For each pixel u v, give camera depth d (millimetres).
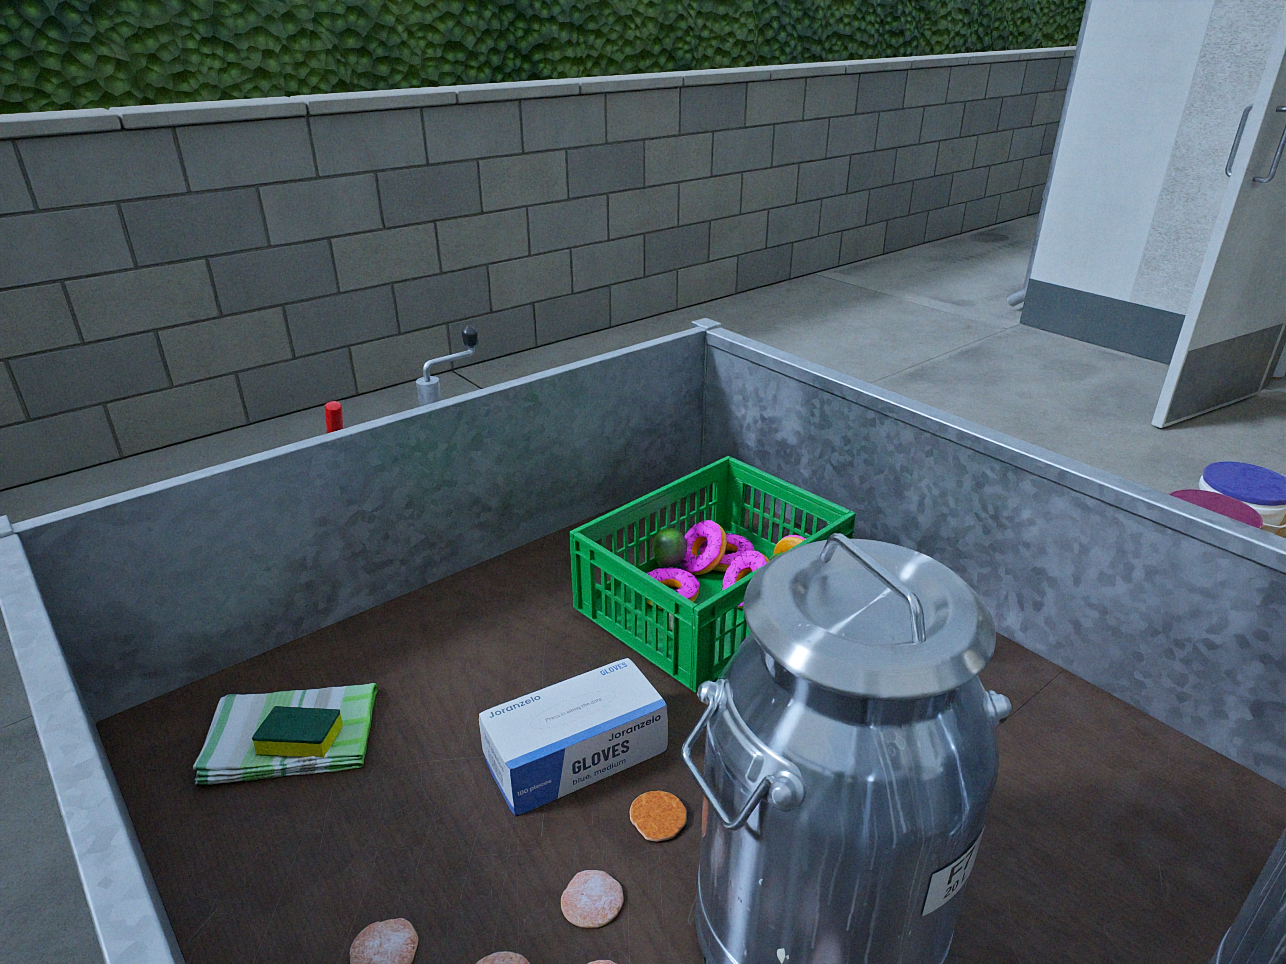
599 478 1787
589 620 1515
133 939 645
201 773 1184
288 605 1434
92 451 3090
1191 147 3649
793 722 748
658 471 1896
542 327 4143
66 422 3002
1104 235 4029
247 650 1418
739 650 853
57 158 2705
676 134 4216
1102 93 3845
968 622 738
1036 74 6010
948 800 736
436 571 1607
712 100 4276
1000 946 998
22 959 1527
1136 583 1269
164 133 2860
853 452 1613
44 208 2732
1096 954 990
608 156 4011
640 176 4173
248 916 1028
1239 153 2905
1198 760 1241
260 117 3005
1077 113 3951
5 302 2760
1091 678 1377
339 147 3232
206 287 3122
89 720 1125
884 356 4079
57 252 2797
